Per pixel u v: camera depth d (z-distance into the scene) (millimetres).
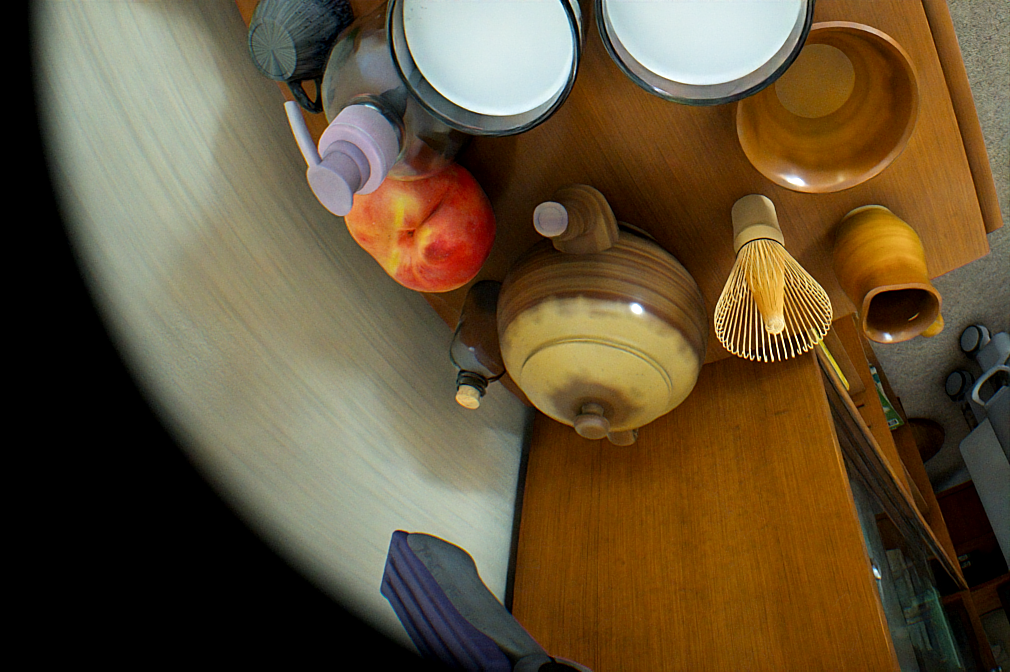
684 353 324
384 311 435
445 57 236
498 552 374
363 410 346
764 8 246
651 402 310
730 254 421
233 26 387
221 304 270
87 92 219
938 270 450
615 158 389
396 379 402
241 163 347
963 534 1389
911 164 416
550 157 384
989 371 1209
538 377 297
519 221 395
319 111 331
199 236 278
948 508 1497
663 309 326
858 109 377
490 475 436
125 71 258
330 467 280
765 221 379
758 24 248
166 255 242
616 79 373
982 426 1170
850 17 379
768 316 315
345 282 406
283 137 406
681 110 384
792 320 447
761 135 358
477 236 328
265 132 387
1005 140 1264
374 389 371
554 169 386
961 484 1557
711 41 247
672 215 406
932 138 411
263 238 339
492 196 388
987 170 450
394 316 444
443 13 231
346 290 402
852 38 355
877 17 381
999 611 1332
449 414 439
